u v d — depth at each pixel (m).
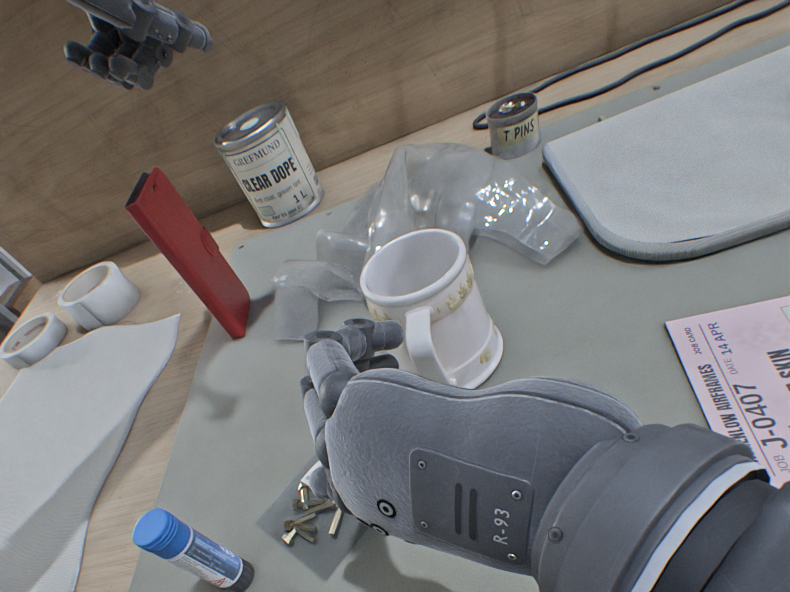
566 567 0.107
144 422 0.526
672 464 0.101
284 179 0.640
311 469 0.385
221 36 0.618
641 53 0.616
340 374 0.169
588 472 0.111
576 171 0.475
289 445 0.422
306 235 0.638
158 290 0.708
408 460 0.148
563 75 0.646
